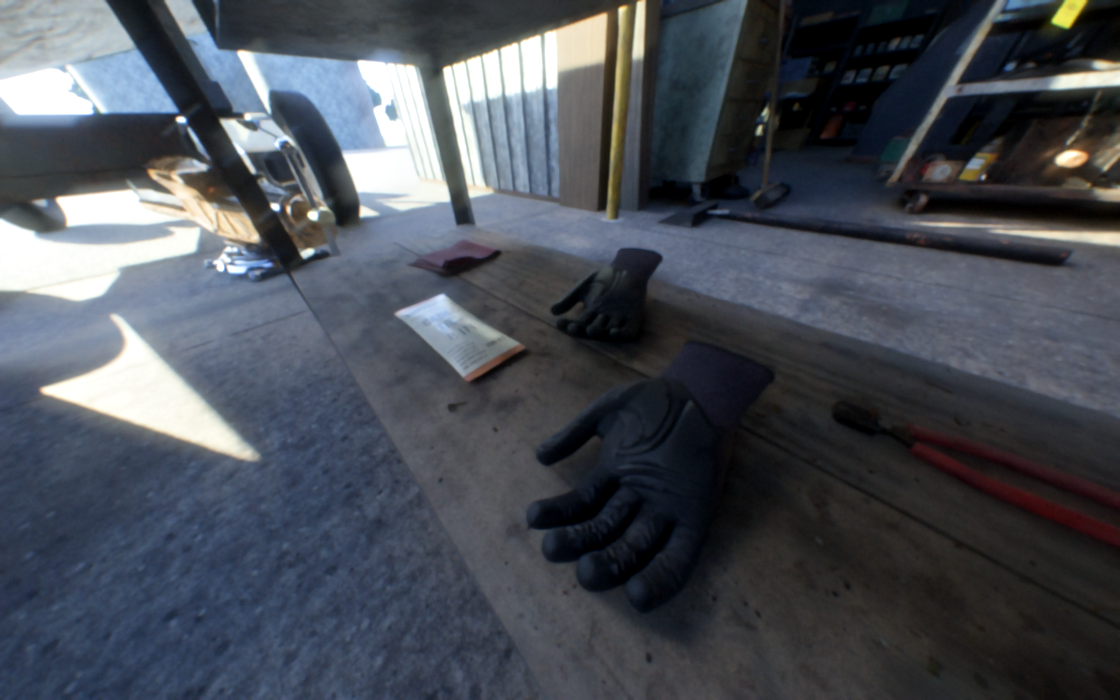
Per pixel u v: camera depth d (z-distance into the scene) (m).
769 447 0.270
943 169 1.521
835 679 0.158
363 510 0.449
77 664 0.327
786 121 4.849
